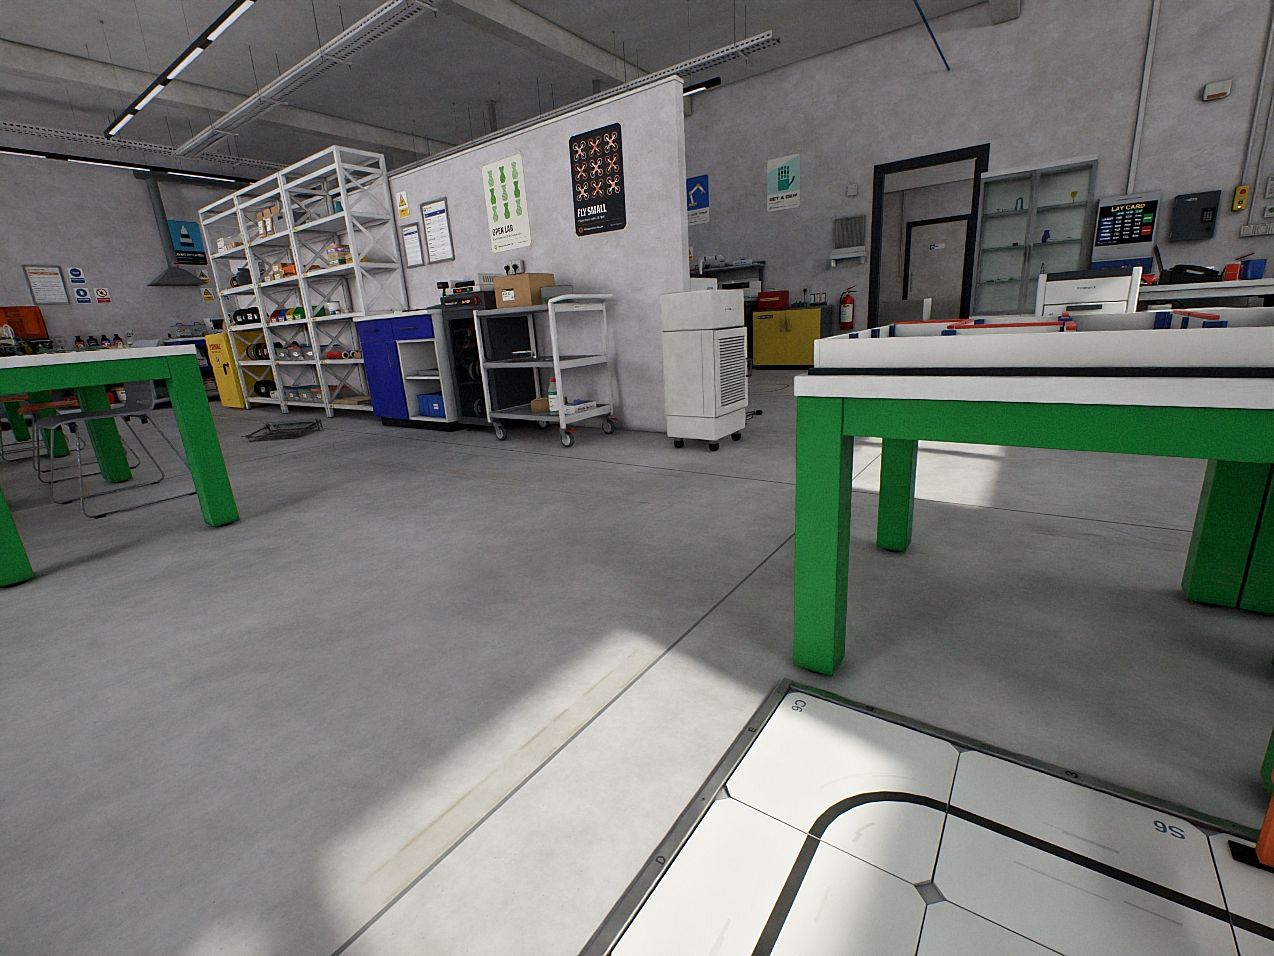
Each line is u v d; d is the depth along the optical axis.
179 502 2.816
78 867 0.833
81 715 1.190
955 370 0.888
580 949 0.683
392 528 2.228
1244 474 1.213
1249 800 0.814
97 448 3.295
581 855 0.805
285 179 4.918
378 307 5.266
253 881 0.796
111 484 3.308
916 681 1.127
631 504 2.325
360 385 5.722
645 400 3.742
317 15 4.874
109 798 0.961
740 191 7.228
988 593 1.441
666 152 3.212
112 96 6.101
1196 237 4.892
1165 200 5.014
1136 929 0.655
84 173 7.128
